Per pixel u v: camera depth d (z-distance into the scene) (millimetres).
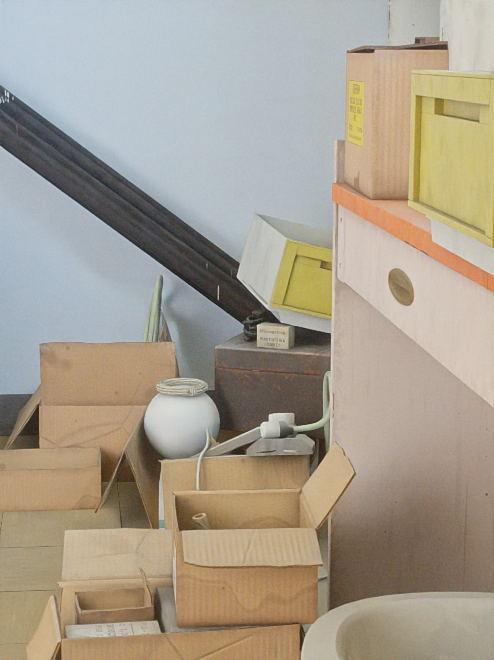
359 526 2218
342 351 2168
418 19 3432
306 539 1906
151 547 2167
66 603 2119
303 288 2931
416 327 1652
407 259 1691
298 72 3464
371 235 1894
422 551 2237
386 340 2172
